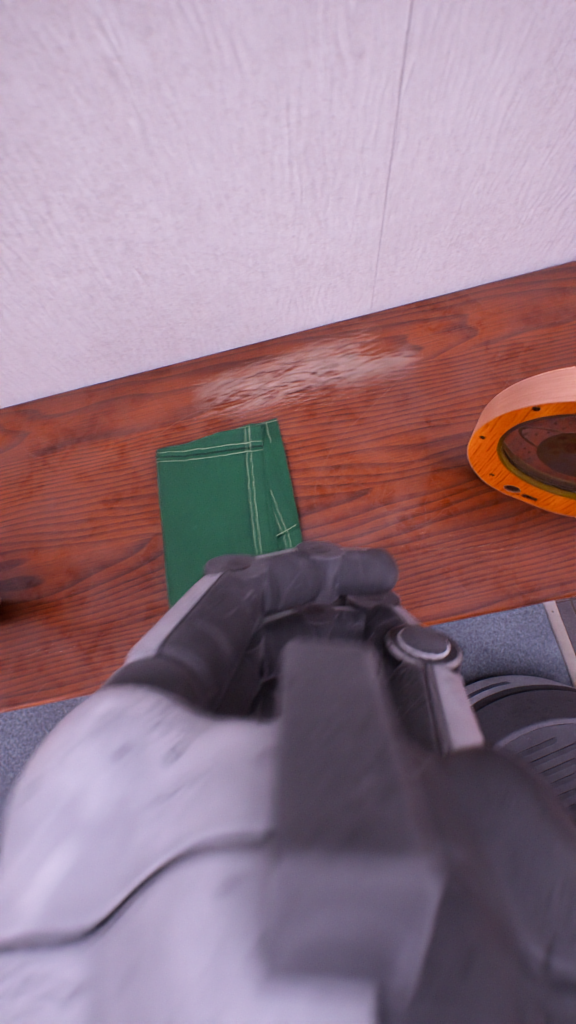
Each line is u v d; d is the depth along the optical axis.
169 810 0.053
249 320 0.393
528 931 0.053
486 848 0.058
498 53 0.230
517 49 0.230
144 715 0.065
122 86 0.211
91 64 0.201
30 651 0.365
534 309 0.388
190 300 0.355
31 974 0.050
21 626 0.372
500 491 0.347
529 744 0.737
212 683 0.091
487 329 0.389
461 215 0.327
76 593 0.373
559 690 0.820
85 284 0.319
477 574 0.334
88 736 0.061
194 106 0.225
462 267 0.382
